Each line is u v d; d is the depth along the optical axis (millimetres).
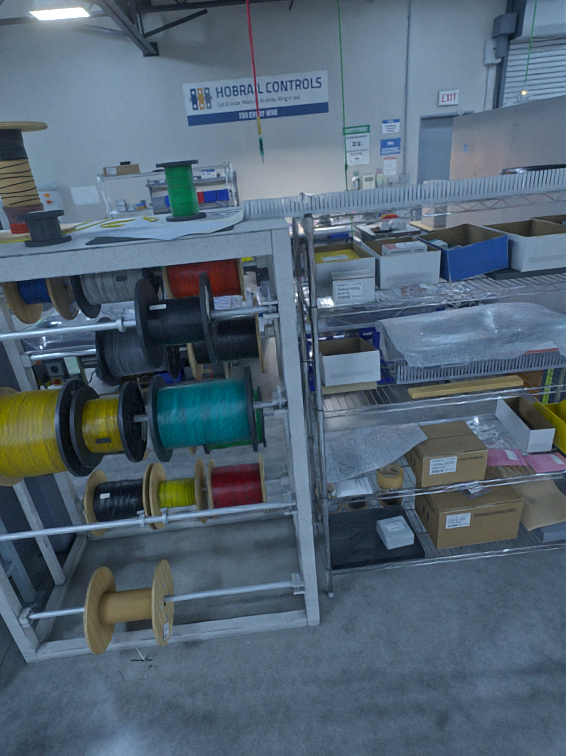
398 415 3299
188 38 6894
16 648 1933
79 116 7231
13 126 1325
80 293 1787
